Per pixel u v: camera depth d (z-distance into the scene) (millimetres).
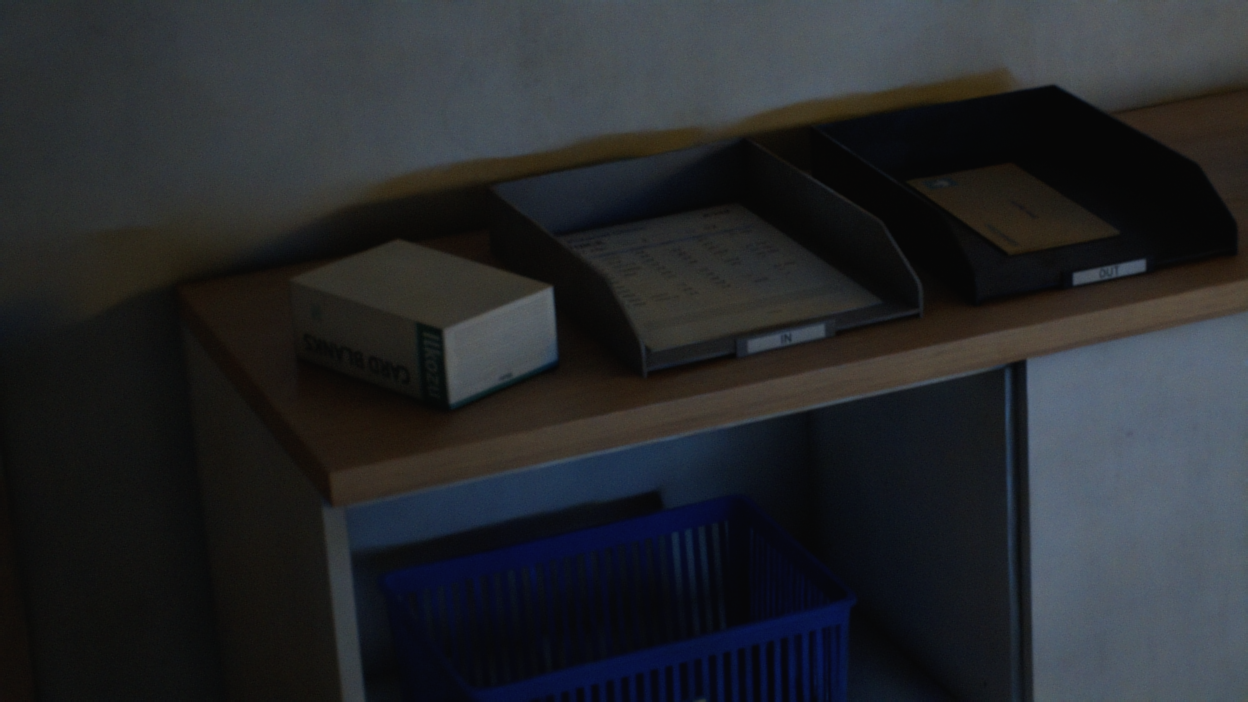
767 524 2982
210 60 2815
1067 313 2715
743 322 2693
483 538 3049
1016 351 2694
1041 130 3110
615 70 2987
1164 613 2866
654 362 2622
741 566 3050
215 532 2891
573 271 2711
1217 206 2844
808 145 3100
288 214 2891
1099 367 2751
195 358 2827
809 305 2725
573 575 2981
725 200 2989
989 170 3035
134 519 2918
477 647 3083
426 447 2495
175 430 2909
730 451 3138
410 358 2572
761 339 2651
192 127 2827
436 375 2557
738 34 3030
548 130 2976
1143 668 2875
